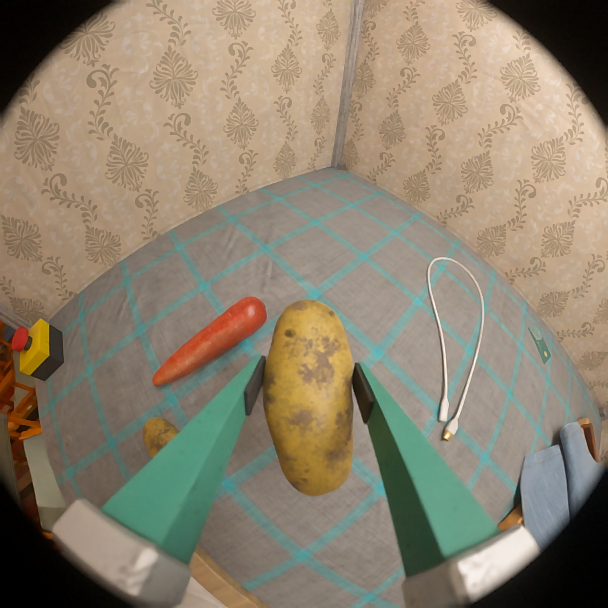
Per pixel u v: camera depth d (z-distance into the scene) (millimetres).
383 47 201
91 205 194
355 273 294
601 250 103
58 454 105
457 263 324
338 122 403
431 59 167
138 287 263
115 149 171
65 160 122
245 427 178
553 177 140
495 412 178
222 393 65
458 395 196
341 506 135
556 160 120
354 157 463
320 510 133
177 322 237
